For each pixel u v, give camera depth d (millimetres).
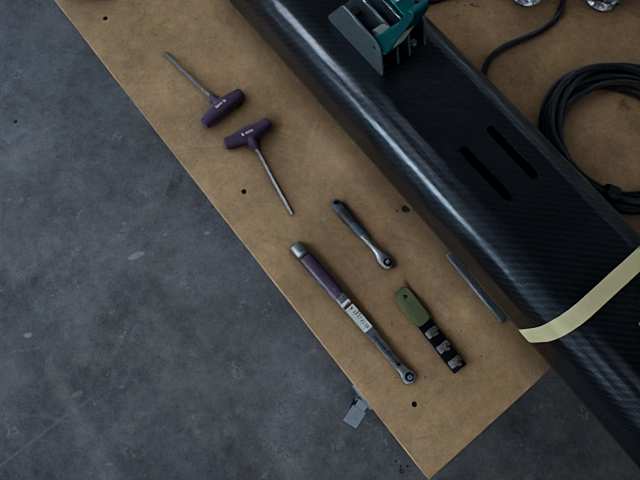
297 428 1572
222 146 813
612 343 593
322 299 753
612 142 821
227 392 1597
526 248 620
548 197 637
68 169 1780
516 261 622
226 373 1612
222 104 809
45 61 1888
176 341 1635
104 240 1717
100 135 1813
